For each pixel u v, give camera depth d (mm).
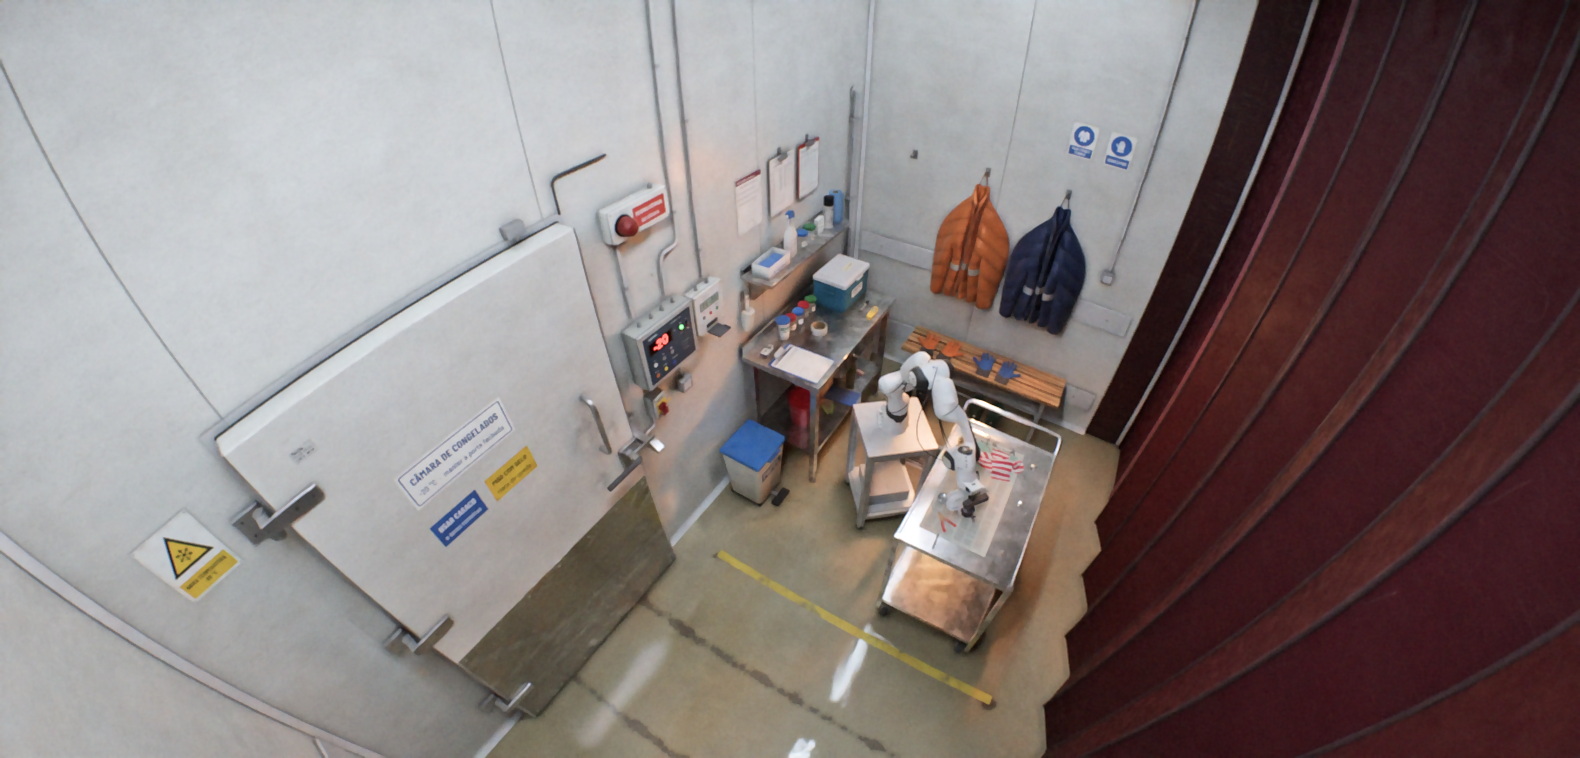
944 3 2671
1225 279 2443
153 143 643
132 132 599
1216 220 2522
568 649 2374
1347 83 1285
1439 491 610
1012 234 3298
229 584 1004
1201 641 1323
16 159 417
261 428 954
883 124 3332
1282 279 1523
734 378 3149
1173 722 1153
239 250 876
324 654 1311
